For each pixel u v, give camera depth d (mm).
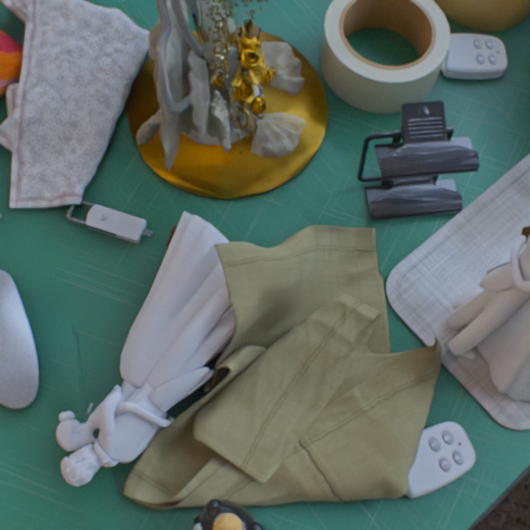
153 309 598
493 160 708
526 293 540
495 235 679
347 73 685
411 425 599
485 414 628
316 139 701
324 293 652
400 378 619
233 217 676
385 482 576
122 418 571
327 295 652
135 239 655
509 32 759
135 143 696
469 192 695
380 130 712
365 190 689
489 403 629
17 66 697
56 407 613
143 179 684
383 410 605
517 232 682
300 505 597
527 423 624
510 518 1381
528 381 604
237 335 575
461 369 637
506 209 689
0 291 621
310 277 641
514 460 616
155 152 689
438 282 662
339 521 594
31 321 636
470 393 633
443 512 600
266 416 602
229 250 584
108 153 691
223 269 576
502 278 544
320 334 625
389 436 592
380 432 595
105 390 620
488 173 703
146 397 577
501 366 614
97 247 660
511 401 630
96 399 617
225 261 578
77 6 701
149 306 601
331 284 655
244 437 592
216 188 680
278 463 589
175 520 589
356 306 640
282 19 749
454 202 680
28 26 701
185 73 649
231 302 570
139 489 589
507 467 614
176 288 597
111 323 639
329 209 683
